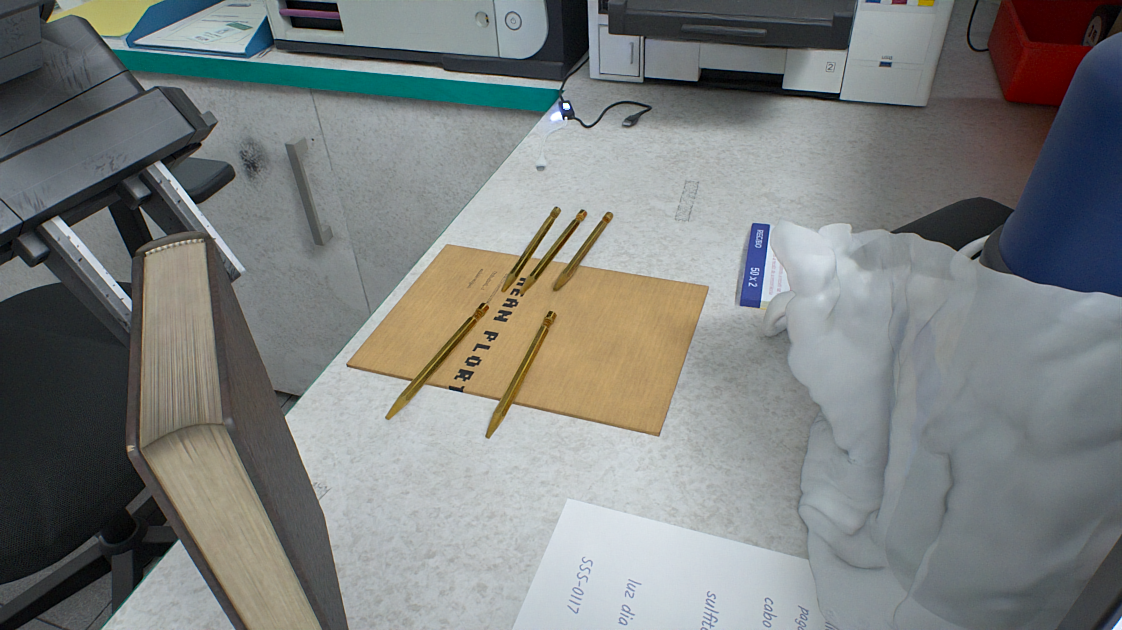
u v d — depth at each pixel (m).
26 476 0.909
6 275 1.712
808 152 0.791
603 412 0.508
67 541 0.875
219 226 1.358
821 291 0.427
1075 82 0.254
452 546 0.436
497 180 0.777
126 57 1.167
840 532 0.416
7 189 0.286
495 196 0.751
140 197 0.334
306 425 0.518
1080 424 0.268
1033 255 0.275
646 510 0.449
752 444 0.485
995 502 0.309
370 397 0.536
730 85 0.914
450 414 0.519
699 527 0.438
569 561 0.424
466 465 0.483
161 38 1.166
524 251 0.651
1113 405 0.262
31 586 1.331
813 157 0.782
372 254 1.269
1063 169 0.257
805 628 0.387
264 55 1.109
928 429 0.332
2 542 0.844
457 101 1.014
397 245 1.236
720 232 0.680
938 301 0.328
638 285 0.617
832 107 0.874
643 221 0.701
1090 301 0.258
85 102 0.312
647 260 0.651
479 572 0.422
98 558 1.224
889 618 0.359
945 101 0.871
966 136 0.801
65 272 0.315
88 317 1.139
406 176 1.141
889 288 0.401
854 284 0.427
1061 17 0.944
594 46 0.936
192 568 0.433
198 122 0.343
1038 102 0.842
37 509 0.880
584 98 0.929
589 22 0.921
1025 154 0.764
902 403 0.344
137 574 1.217
